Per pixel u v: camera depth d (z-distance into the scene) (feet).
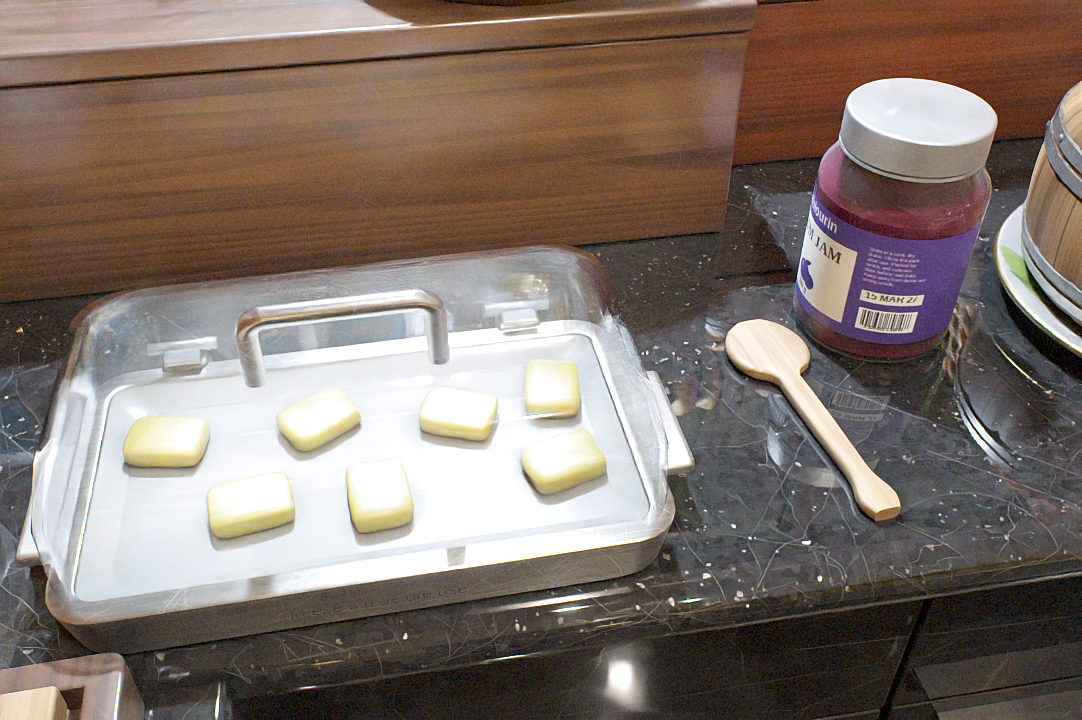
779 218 1.966
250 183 1.705
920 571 1.344
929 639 1.686
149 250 1.753
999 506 1.406
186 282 1.806
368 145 1.696
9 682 1.096
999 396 1.576
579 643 1.299
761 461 1.474
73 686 1.094
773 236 1.919
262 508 1.275
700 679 1.648
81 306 1.768
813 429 1.505
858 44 1.986
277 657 1.244
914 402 1.567
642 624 1.302
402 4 1.640
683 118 1.762
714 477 1.451
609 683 1.611
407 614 1.278
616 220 1.873
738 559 1.339
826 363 1.639
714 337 1.691
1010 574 1.365
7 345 1.688
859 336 1.600
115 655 1.121
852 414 1.548
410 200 1.775
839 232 1.527
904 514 1.396
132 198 1.687
